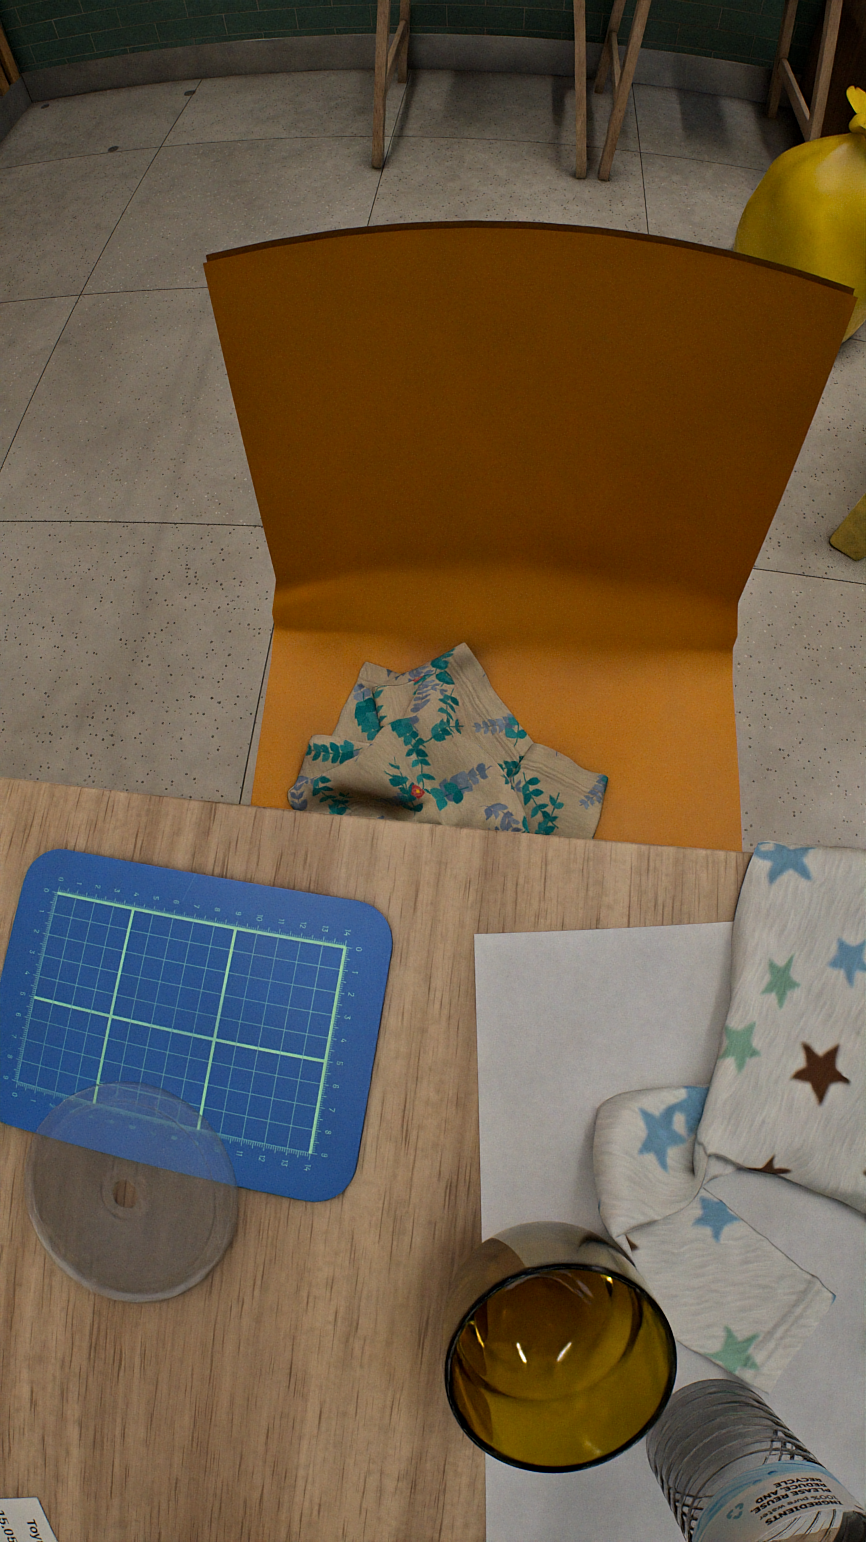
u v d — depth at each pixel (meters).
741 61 1.642
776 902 0.343
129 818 0.378
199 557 1.291
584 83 1.389
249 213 1.596
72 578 1.290
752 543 0.595
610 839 0.662
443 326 0.484
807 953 0.339
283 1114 0.330
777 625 1.216
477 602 0.701
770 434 0.508
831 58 1.221
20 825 0.379
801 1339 0.286
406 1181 0.322
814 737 1.155
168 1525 0.268
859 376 1.389
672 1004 0.342
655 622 0.689
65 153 1.755
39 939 0.357
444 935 0.356
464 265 0.446
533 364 0.507
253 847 0.372
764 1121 0.309
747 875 0.356
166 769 1.174
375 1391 0.292
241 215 1.595
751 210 1.279
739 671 1.193
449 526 0.645
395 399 0.534
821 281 0.410
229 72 1.834
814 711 1.168
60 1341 0.299
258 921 0.358
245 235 1.568
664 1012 0.341
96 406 1.417
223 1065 0.337
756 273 0.415
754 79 1.683
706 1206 0.310
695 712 0.690
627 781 0.677
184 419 1.392
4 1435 0.282
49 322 1.510
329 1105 0.331
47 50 1.723
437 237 0.429
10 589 1.290
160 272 1.541
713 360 0.476
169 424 1.390
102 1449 0.281
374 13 1.654
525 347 0.496
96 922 0.359
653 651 0.703
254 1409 0.289
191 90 1.828
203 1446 0.283
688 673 0.701
